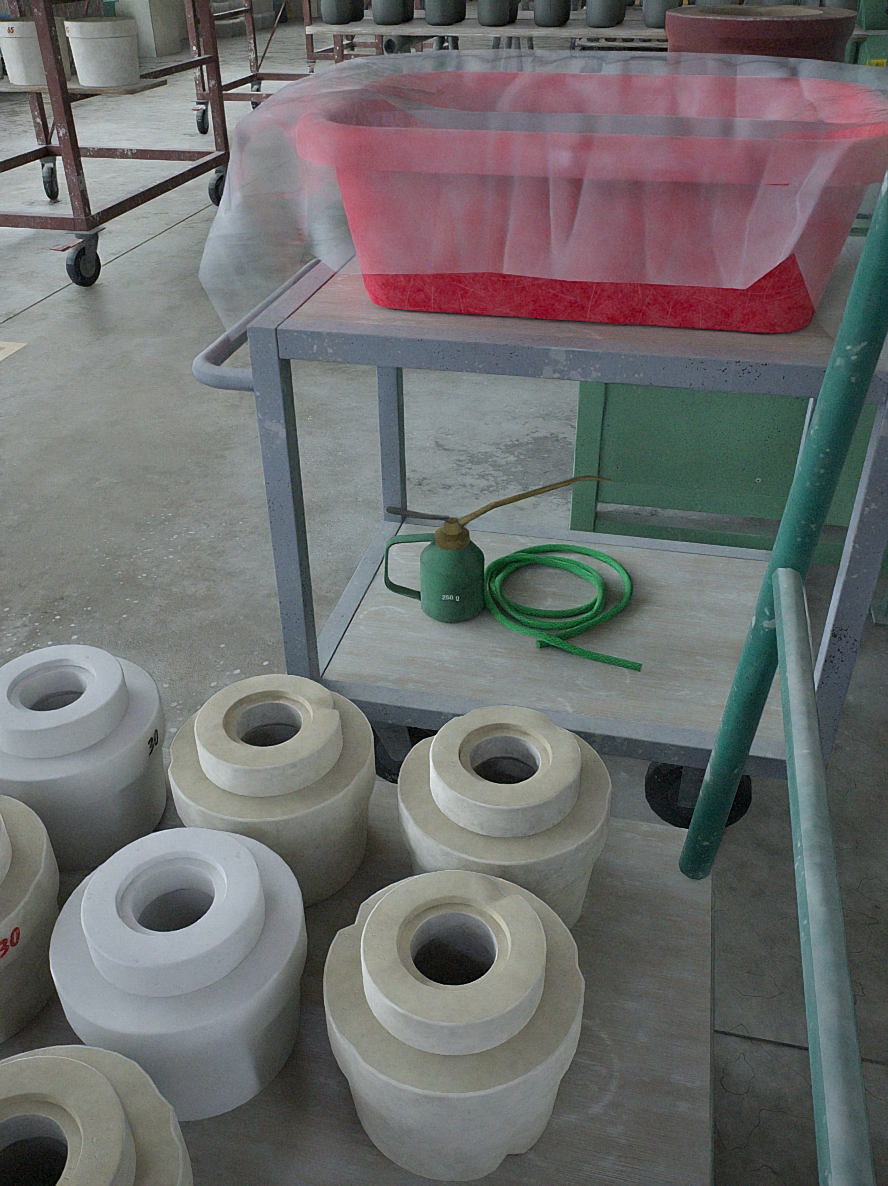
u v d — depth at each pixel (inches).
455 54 101.29
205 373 39.31
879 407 34.74
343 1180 26.50
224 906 26.51
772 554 28.04
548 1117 27.25
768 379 34.25
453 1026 23.65
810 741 21.84
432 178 34.77
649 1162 26.82
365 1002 25.45
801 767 21.24
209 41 146.25
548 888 30.06
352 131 33.67
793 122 43.56
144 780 35.09
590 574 53.98
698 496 62.04
